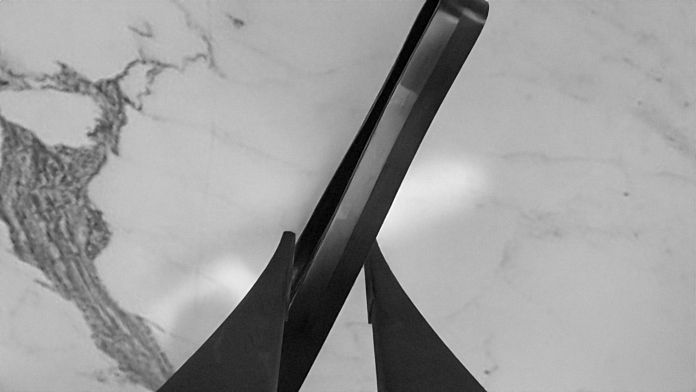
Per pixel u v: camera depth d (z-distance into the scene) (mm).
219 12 275
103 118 274
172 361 283
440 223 289
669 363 302
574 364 298
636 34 291
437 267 290
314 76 280
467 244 291
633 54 291
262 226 283
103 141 275
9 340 277
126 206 277
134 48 273
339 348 289
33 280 276
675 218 298
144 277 280
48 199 274
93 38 272
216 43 276
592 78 291
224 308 283
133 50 273
